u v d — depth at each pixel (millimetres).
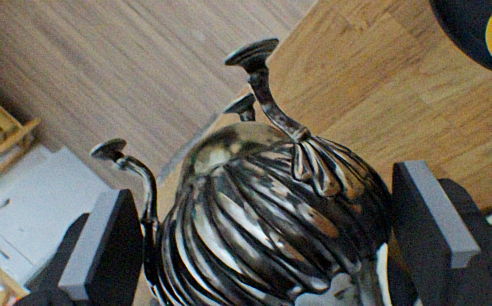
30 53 2897
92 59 2534
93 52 2483
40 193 3333
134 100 2565
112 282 111
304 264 106
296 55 451
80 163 3565
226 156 124
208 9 1819
